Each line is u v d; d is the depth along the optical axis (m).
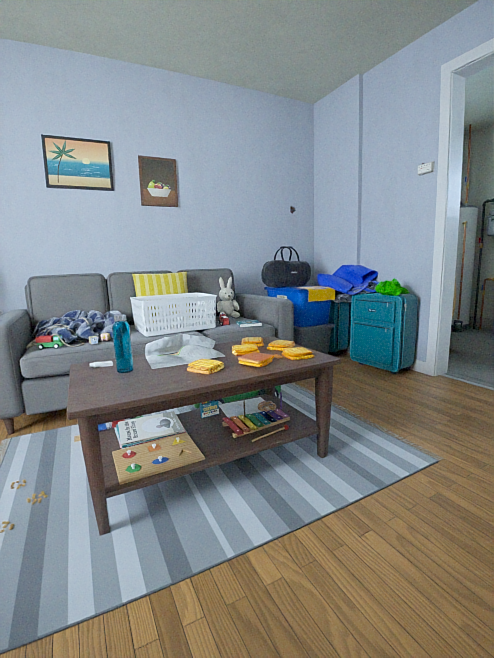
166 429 1.392
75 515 1.120
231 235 2.999
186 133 2.681
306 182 3.278
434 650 0.680
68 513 1.130
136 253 2.649
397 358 2.401
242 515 1.110
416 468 1.328
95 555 0.955
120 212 2.548
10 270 2.274
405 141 2.408
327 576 0.878
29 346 1.860
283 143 3.097
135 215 2.601
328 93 2.975
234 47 2.289
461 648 0.679
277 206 3.169
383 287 2.386
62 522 1.087
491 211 3.638
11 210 2.223
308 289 2.686
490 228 3.662
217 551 0.966
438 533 1.002
